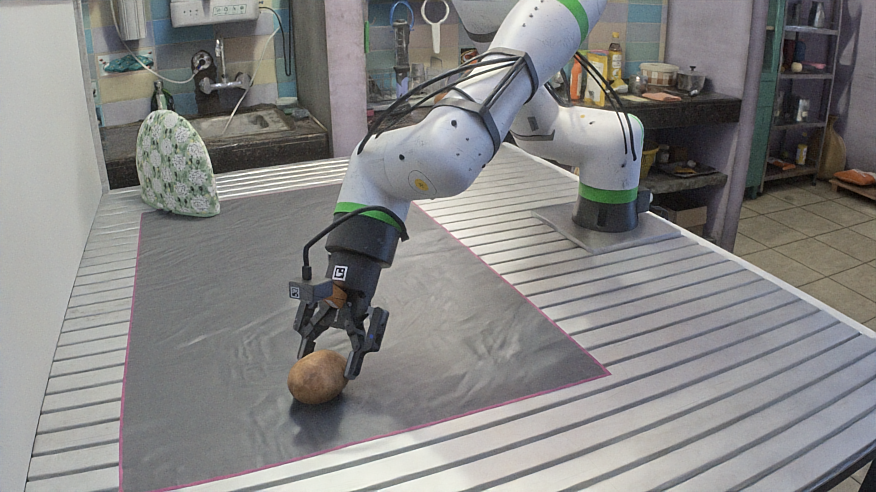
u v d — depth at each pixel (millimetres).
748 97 2706
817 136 4270
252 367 902
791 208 3771
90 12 2073
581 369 888
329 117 1982
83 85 1562
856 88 4133
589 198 1337
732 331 968
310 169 1853
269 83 2447
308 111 2271
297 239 1350
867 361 860
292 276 1182
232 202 1584
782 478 656
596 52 2771
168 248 1313
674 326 990
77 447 726
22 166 897
